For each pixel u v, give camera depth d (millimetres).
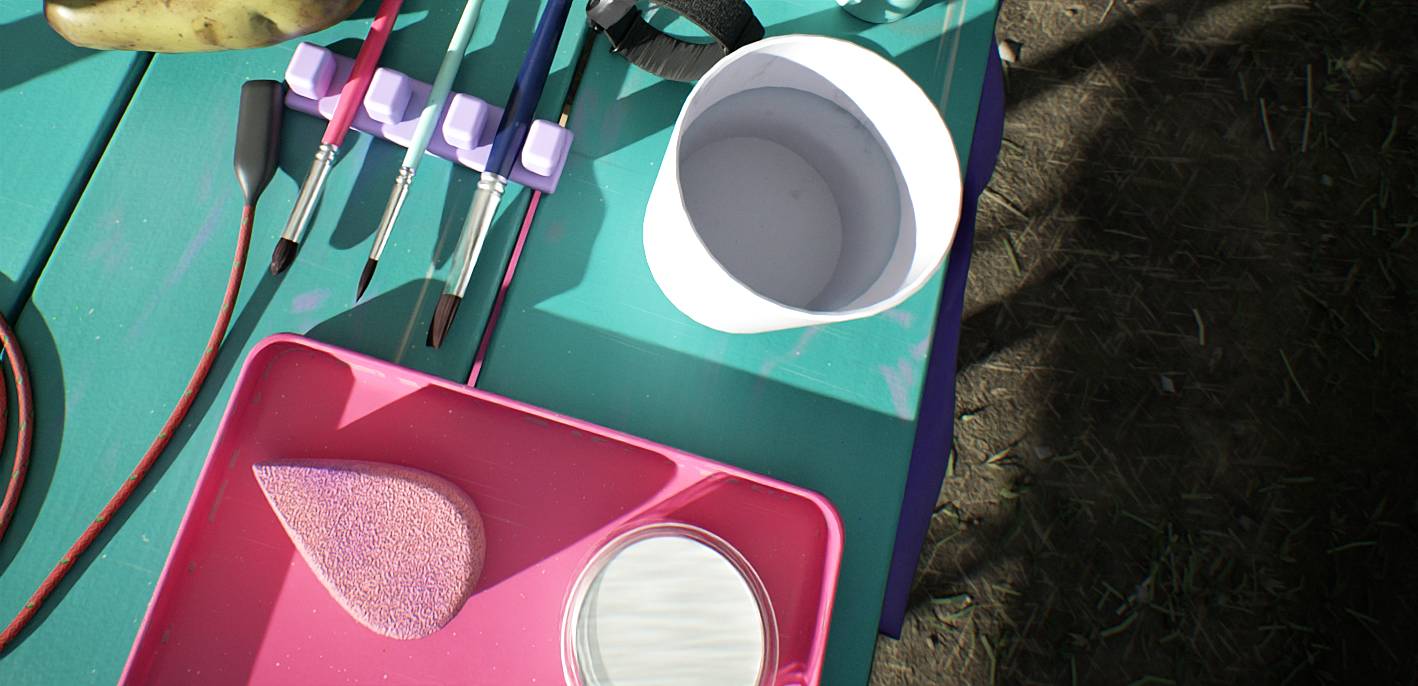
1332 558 1017
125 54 335
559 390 308
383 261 318
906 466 308
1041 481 1020
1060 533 1007
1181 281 1104
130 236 315
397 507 265
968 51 357
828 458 307
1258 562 1011
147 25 296
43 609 279
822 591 283
